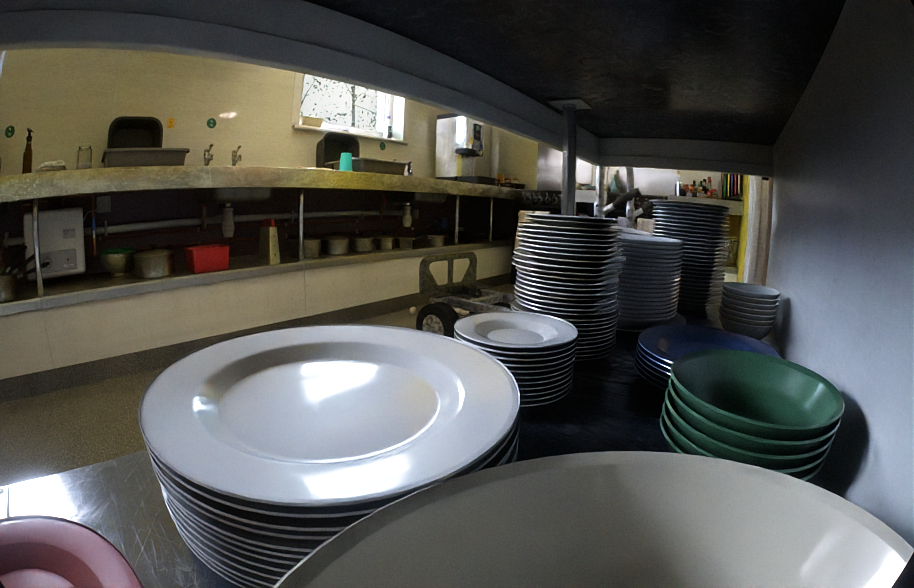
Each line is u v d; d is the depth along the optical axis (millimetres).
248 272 1869
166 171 1382
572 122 820
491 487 159
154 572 158
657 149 1070
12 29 133
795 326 497
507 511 158
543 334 472
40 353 1044
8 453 634
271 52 353
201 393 239
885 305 180
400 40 501
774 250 813
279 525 142
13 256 1175
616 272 548
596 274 517
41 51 1052
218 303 1767
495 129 4306
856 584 64
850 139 257
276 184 1832
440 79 578
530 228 569
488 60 600
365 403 268
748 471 141
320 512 147
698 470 155
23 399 947
